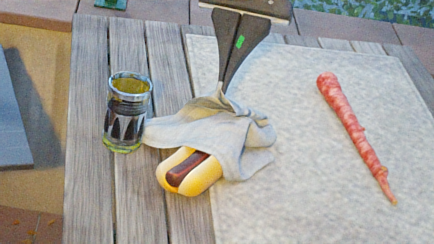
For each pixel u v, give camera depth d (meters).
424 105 1.164
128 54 1.200
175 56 1.213
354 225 0.895
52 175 1.861
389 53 1.317
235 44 0.971
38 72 1.736
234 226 0.871
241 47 0.968
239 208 0.900
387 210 0.926
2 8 1.666
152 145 0.978
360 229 0.889
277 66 1.217
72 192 0.896
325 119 1.096
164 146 0.966
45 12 1.675
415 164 1.021
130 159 0.966
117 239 0.839
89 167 0.941
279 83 1.171
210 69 1.183
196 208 0.898
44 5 1.704
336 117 1.104
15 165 1.082
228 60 0.974
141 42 1.240
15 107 1.206
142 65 1.176
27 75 1.742
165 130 0.991
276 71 1.203
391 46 1.341
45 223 1.875
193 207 0.899
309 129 1.068
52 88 1.752
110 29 1.267
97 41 1.224
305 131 1.063
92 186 0.910
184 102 1.099
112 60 1.178
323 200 0.931
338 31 1.778
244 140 0.957
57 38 1.695
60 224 1.879
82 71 1.138
